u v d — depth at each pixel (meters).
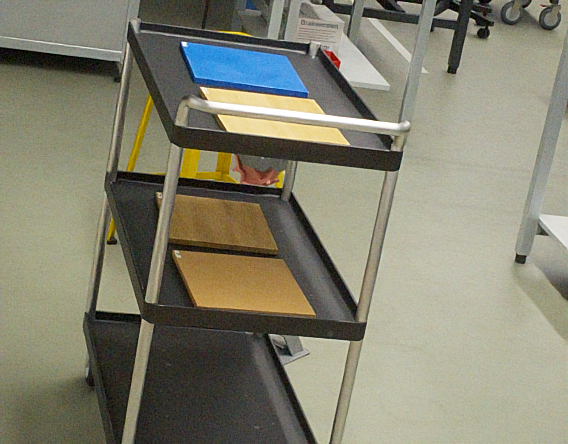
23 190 5.156
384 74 7.394
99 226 3.873
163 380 3.730
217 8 8.008
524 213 5.339
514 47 8.421
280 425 3.628
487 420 4.212
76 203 5.135
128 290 4.570
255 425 3.606
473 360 4.557
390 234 5.404
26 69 6.418
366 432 4.022
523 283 5.203
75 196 5.192
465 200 5.891
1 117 5.800
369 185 5.849
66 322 4.298
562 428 4.251
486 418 4.223
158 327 3.996
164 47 3.651
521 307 5.004
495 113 7.112
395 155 3.152
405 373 4.391
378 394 4.238
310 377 4.258
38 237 4.814
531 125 7.035
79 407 3.868
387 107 6.877
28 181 5.241
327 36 6.534
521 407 4.325
